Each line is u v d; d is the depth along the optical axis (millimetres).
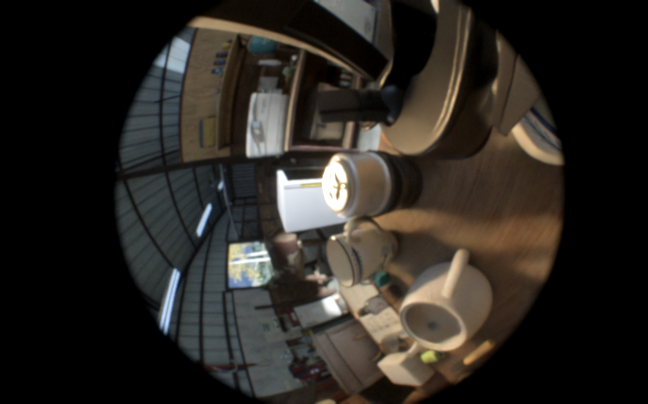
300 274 2243
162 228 1409
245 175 5960
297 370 650
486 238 96
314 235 3257
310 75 1397
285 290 2535
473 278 78
